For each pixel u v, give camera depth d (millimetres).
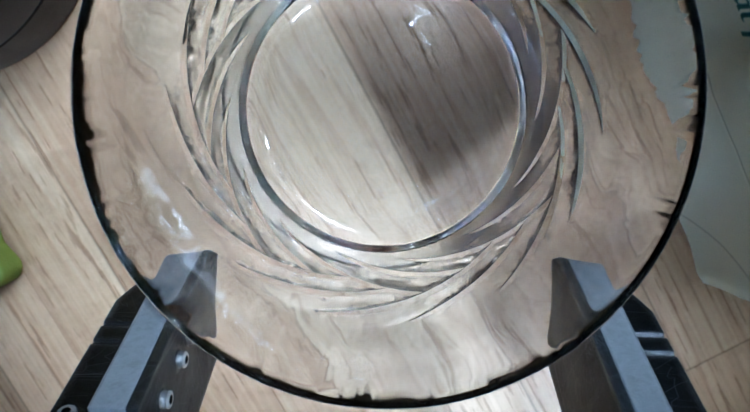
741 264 157
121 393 82
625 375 86
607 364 88
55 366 183
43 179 176
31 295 180
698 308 181
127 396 82
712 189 160
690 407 87
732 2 120
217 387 184
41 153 175
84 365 92
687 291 180
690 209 172
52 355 182
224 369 183
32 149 174
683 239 178
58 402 86
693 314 181
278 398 184
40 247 178
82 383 89
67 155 175
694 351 183
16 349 182
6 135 174
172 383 93
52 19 163
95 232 178
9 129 174
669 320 181
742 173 146
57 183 176
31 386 183
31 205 176
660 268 179
